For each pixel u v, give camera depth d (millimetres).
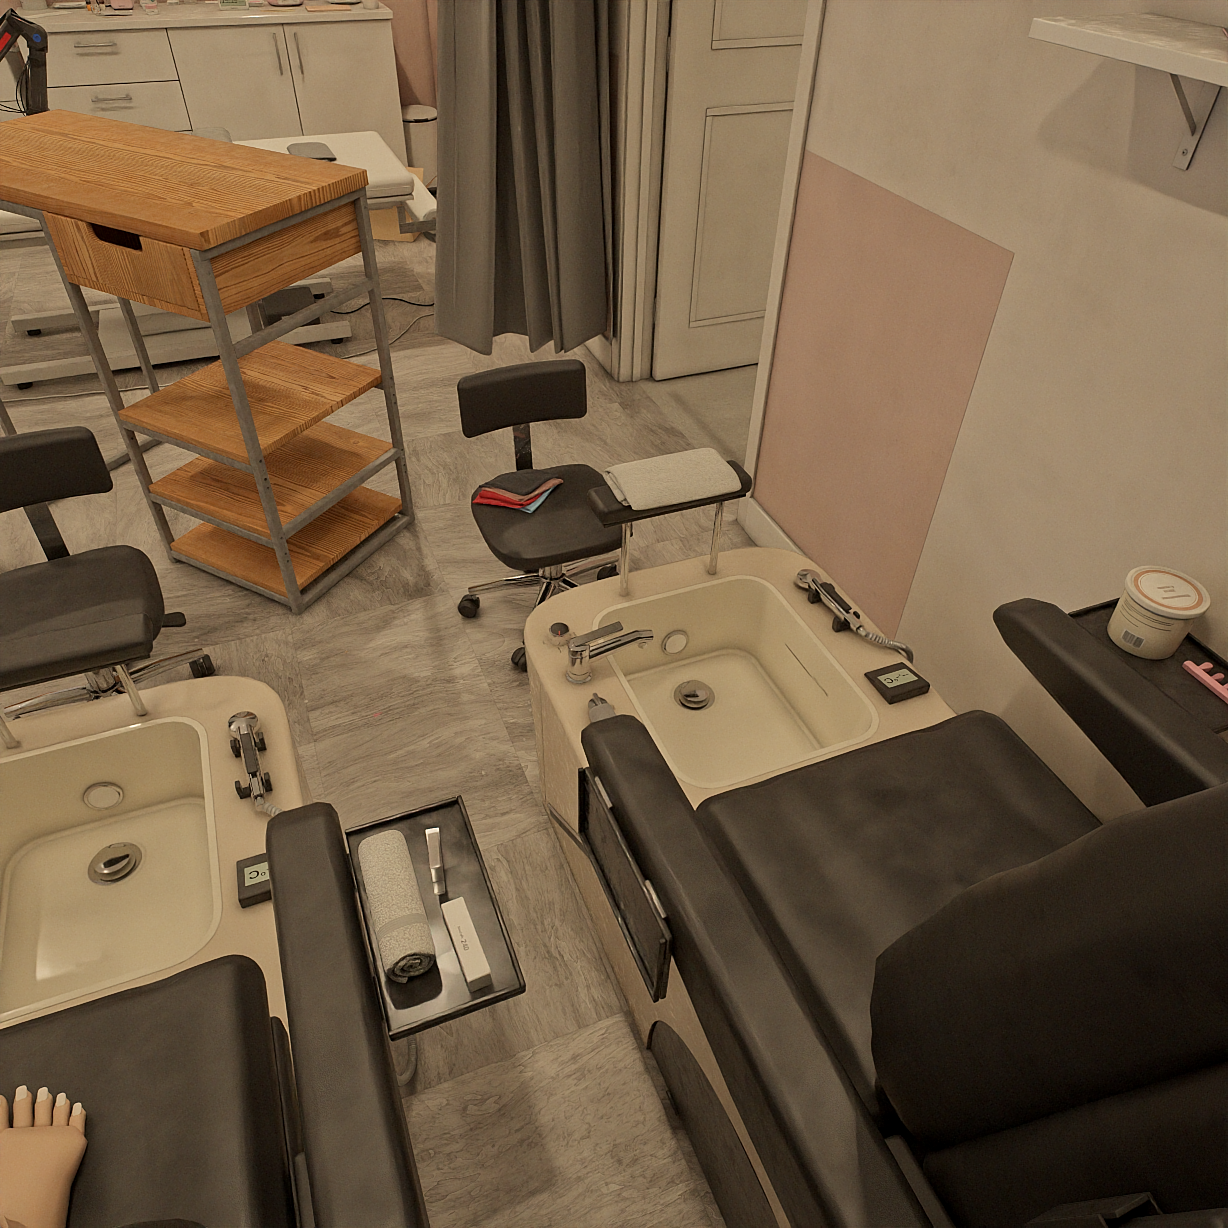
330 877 1000
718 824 1210
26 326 3573
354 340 3629
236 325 3550
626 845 1076
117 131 2251
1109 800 1629
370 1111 812
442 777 1985
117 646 1436
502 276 3241
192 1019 993
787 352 2275
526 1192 1388
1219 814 494
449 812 1094
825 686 1712
